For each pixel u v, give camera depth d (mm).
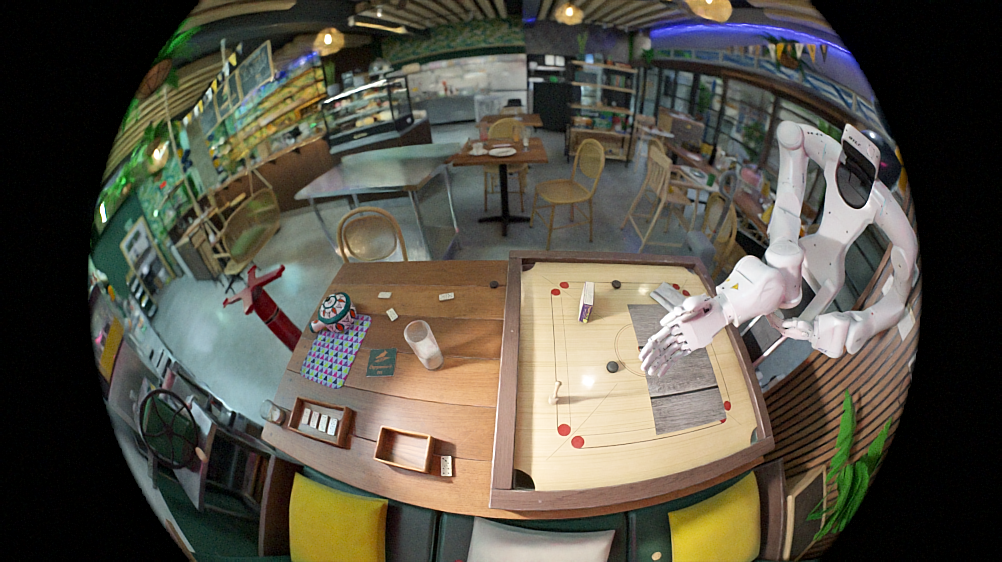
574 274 806
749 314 282
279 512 419
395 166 1501
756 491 374
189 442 273
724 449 376
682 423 451
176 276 2670
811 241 328
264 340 1574
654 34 3237
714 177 1444
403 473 460
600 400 524
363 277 924
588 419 496
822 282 303
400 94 6091
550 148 4214
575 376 572
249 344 1534
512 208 2674
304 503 451
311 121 4024
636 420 479
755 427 389
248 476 649
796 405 579
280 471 523
